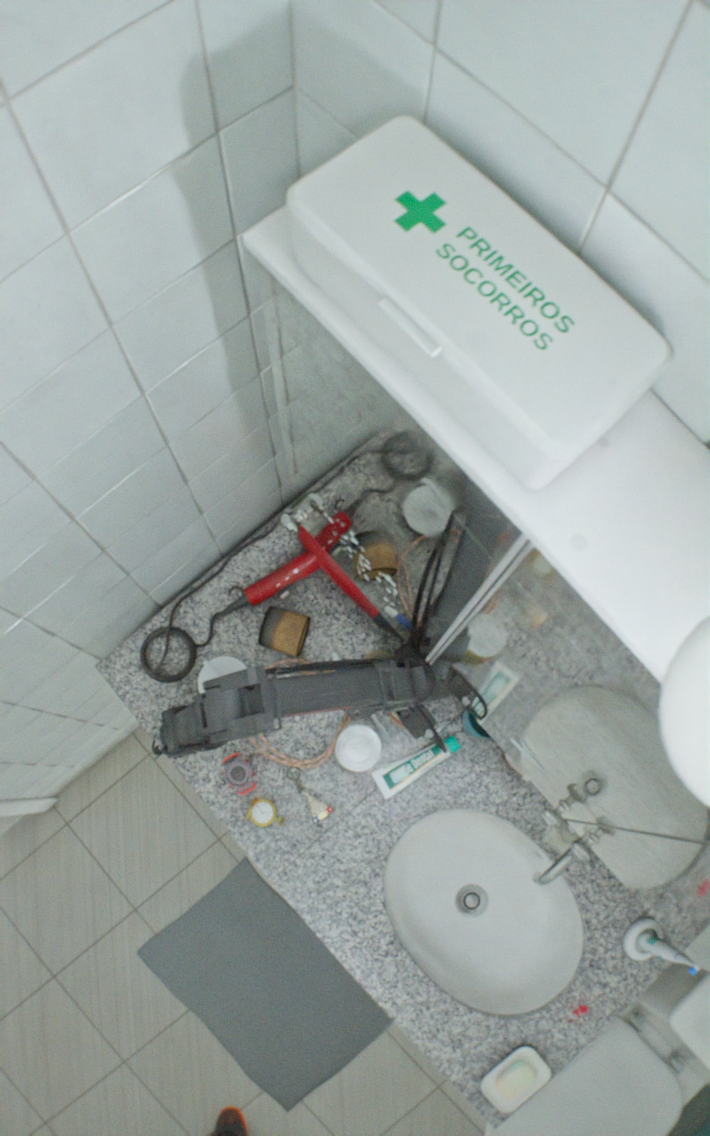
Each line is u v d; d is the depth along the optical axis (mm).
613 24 389
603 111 441
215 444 1199
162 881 2251
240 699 1165
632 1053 1743
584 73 431
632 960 1423
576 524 564
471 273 513
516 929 1592
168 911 2232
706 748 355
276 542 1599
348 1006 2171
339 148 708
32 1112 2081
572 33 415
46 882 2242
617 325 507
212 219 769
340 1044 2143
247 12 578
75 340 770
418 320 508
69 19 478
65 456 927
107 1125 2079
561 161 501
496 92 500
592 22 399
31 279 659
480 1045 1385
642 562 558
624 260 520
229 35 586
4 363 719
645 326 507
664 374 569
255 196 786
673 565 558
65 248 658
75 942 2204
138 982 2182
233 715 1151
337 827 1475
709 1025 1448
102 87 546
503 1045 1385
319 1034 2153
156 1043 2142
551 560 568
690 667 371
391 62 561
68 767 2125
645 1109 1710
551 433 488
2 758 1648
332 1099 2114
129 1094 2104
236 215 791
